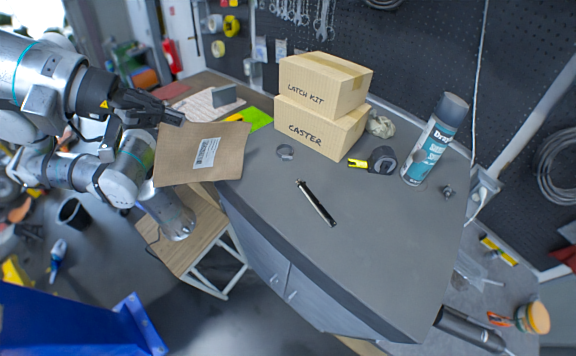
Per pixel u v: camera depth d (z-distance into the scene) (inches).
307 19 26.62
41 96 4.30
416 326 9.08
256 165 18.09
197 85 49.90
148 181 19.05
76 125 95.80
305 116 17.82
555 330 17.05
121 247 51.35
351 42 24.51
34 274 35.06
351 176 17.60
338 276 11.81
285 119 19.82
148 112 8.84
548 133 10.73
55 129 5.87
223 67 51.33
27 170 10.47
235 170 17.35
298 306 32.91
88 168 13.11
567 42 5.73
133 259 49.49
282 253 16.53
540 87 9.44
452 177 18.06
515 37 9.23
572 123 7.88
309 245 13.27
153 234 26.47
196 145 13.94
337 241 13.49
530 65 9.35
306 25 27.48
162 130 11.24
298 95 17.74
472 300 15.65
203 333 38.90
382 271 11.91
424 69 19.57
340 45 26.00
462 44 14.20
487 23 10.69
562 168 10.00
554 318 18.94
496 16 9.57
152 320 38.59
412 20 16.81
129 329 31.74
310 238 13.62
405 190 16.69
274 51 35.63
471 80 15.69
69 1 66.98
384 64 23.19
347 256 12.73
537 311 10.05
